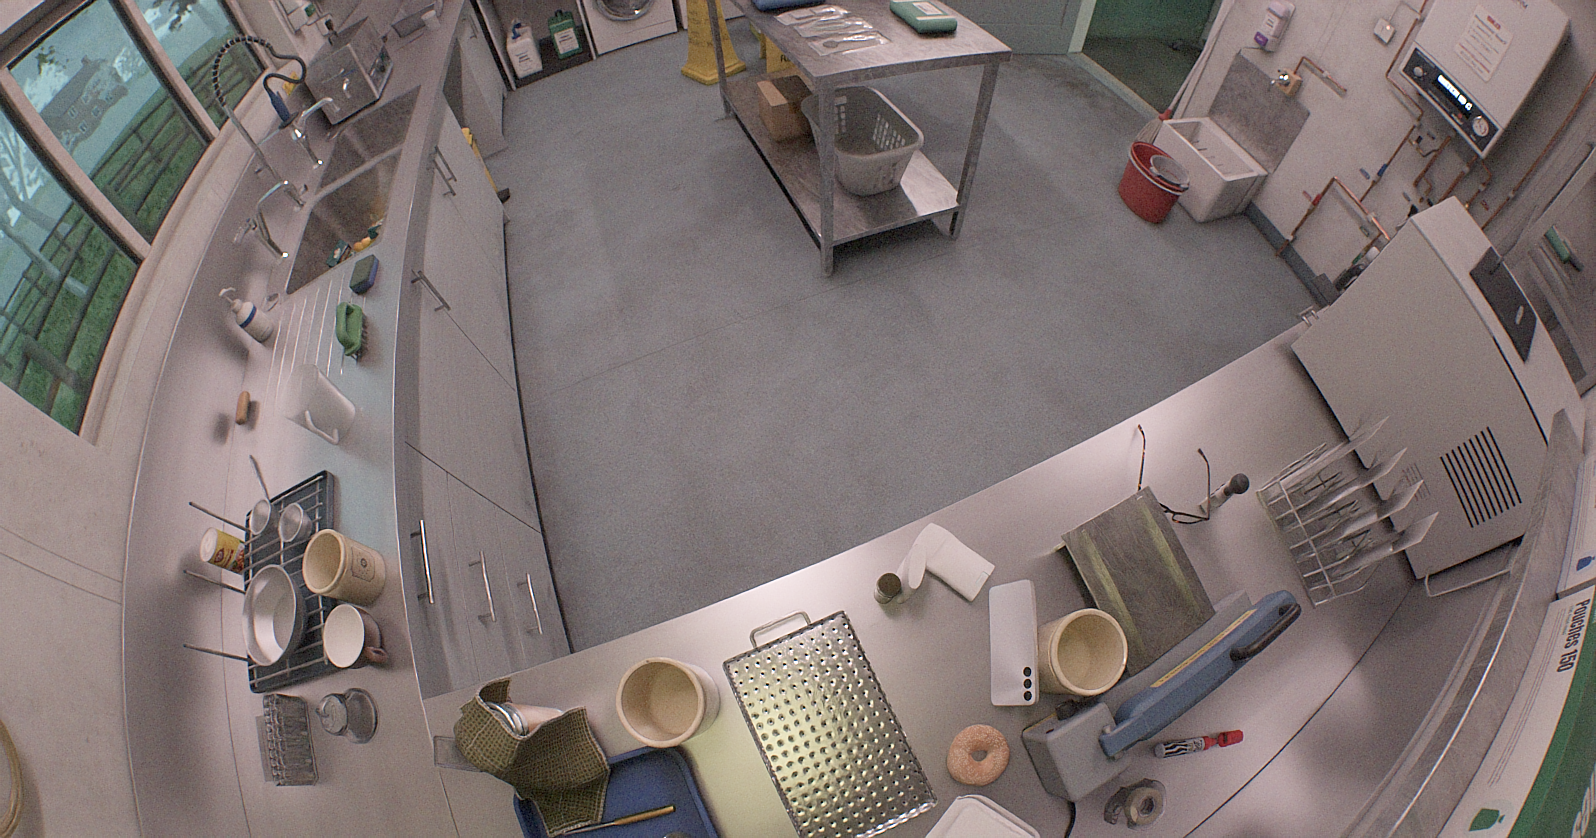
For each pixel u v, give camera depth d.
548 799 0.591
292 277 1.159
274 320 1.072
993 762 0.612
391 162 1.369
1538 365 0.370
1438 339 0.518
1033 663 0.627
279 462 0.875
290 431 0.908
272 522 0.753
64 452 0.382
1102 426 1.820
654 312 2.108
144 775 0.352
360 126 1.574
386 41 2.012
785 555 1.677
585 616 1.607
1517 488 0.384
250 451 0.892
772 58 2.748
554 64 3.163
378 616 0.737
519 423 1.775
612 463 1.833
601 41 3.114
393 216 1.193
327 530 0.686
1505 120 0.578
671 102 2.812
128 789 0.305
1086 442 0.829
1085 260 2.168
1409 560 0.656
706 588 1.640
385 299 1.050
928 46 1.410
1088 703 0.597
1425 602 0.556
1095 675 0.629
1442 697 0.343
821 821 0.609
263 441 0.901
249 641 0.628
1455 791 0.115
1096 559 0.684
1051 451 1.788
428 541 0.962
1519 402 0.365
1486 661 0.147
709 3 2.073
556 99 2.966
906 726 0.663
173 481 0.679
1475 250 0.486
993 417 1.853
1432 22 0.679
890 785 0.626
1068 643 0.688
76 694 0.279
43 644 0.241
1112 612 0.653
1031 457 1.782
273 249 1.135
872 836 0.587
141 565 0.532
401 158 1.333
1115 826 0.571
